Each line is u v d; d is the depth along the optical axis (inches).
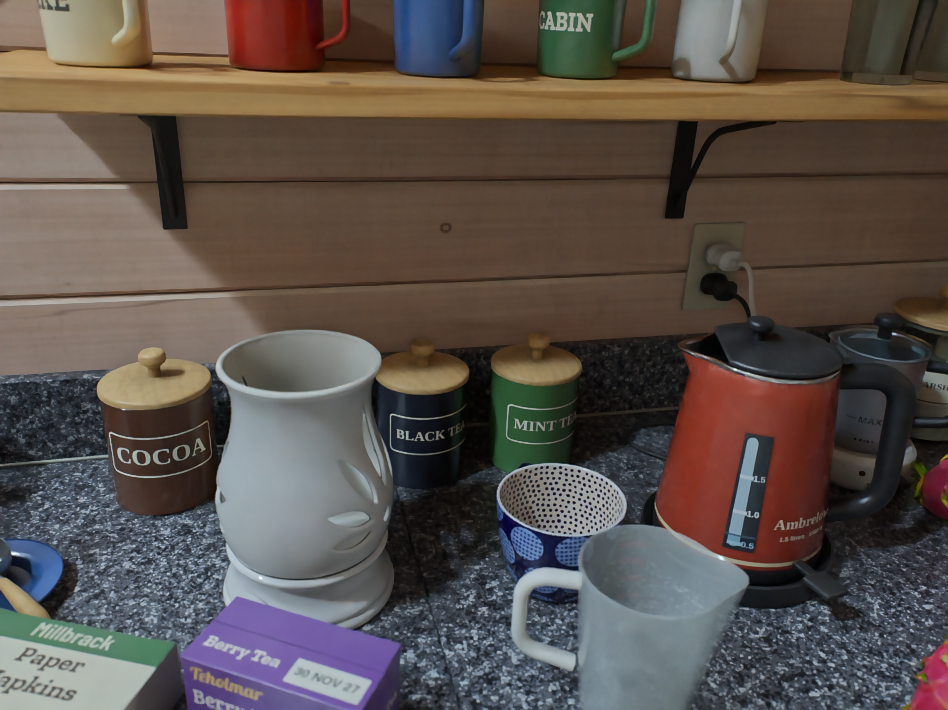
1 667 22.51
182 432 31.39
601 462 37.56
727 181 39.42
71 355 34.90
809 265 42.63
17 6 29.53
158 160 32.45
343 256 36.10
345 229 35.64
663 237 39.70
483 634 27.09
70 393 34.66
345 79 26.12
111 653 23.08
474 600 28.58
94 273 33.79
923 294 45.11
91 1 24.63
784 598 28.77
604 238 38.93
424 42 27.40
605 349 40.42
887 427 29.23
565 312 40.01
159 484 31.77
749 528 28.27
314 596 26.28
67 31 24.90
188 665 21.76
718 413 27.96
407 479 34.64
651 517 32.58
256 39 26.55
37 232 32.64
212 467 33.35
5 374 34.54
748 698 25.13
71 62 25.31
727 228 40.14
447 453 34.55
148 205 33.25
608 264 39.54
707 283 40.48
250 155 33.44
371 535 26.27
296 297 36.31
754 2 29.67
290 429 24.05
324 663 21.68
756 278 41.99
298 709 20.96
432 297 37.94
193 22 31.05
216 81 24.00
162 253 34.13
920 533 33.57
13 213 32.16
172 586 28.64
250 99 24.37
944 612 29.22
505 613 28.05
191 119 32.36
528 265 38.50
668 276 40.74
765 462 27.50
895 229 42.91
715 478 28.42
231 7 26.58
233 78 24.74
